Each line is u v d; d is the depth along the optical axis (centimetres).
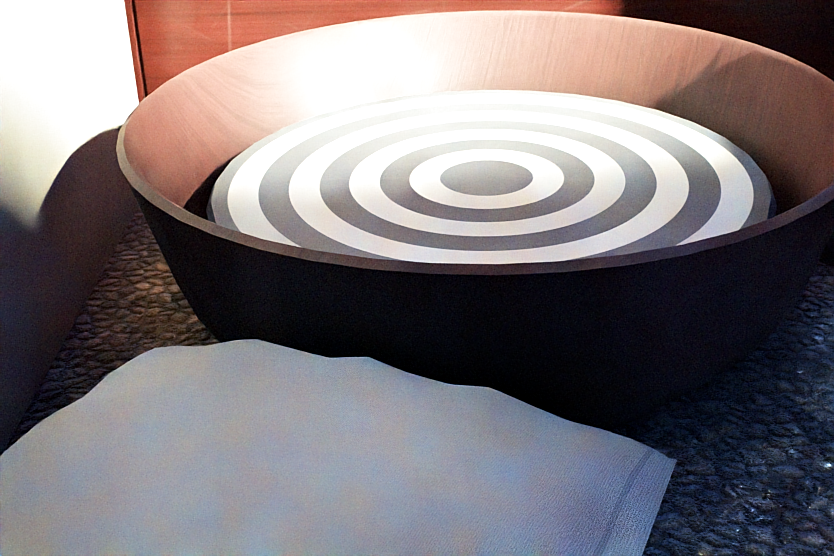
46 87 40.6
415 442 23.9
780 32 53.5
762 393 37.6
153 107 40.0
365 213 37.2
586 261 27.9
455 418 25.3
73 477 23.0
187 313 43.7
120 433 24.3
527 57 48.6
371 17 53.9
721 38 44.3
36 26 39.7
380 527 21.2
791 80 41.1
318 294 29.5
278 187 39.4
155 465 22.9
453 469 23.3
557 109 45.3
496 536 22.0
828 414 36.4
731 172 39.1
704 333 30.9
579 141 42.2
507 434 25.4
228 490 22.0
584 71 48.0
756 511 32.4
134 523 21.3
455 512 22.1
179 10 54.1
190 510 21.5
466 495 22.7
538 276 27.8
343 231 36.0
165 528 21.1
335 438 23.7
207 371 26.8
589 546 23.7
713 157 40.3
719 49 44.3
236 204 38.2
